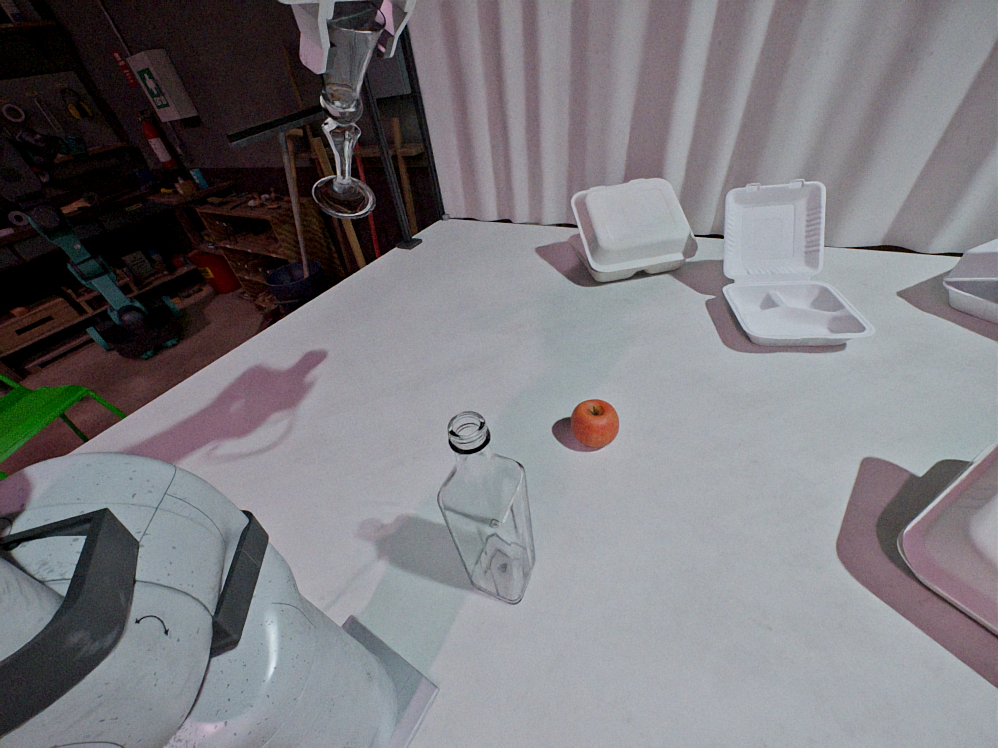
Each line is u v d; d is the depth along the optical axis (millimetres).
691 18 727
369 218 1985
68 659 100
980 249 580
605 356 662
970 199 679
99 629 106
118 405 2401
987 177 655
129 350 2674
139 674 118
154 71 2280
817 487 436
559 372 649
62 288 3064
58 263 3134
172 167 2967
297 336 874
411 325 835
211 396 748
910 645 322
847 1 625
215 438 654
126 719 118
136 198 3066
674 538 418
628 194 829
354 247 1587
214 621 157
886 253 770
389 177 1066
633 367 631
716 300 736
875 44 638
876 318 631
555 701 331
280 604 215
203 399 745
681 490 458
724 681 324
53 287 3147
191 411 721
